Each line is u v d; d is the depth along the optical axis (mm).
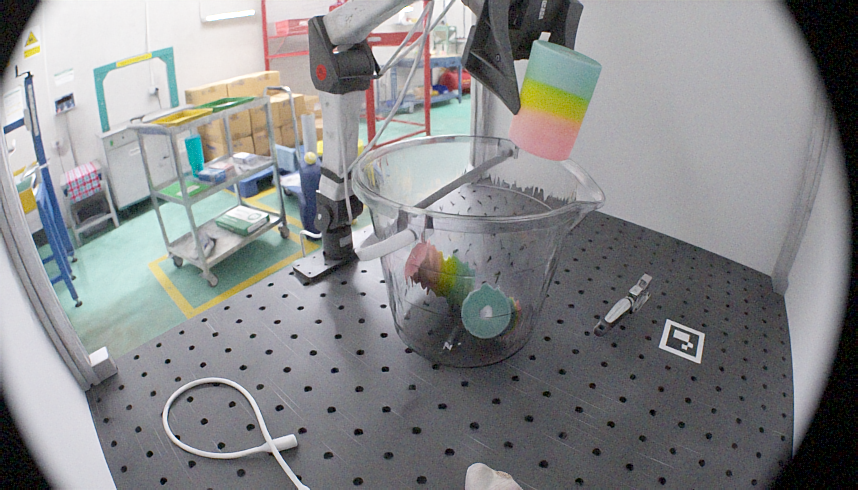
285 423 455
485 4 316
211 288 1883
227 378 516
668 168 805
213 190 1749
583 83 302
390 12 497
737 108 619
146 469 353
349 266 783
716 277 691
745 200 678
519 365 543
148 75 2868
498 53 346
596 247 824
